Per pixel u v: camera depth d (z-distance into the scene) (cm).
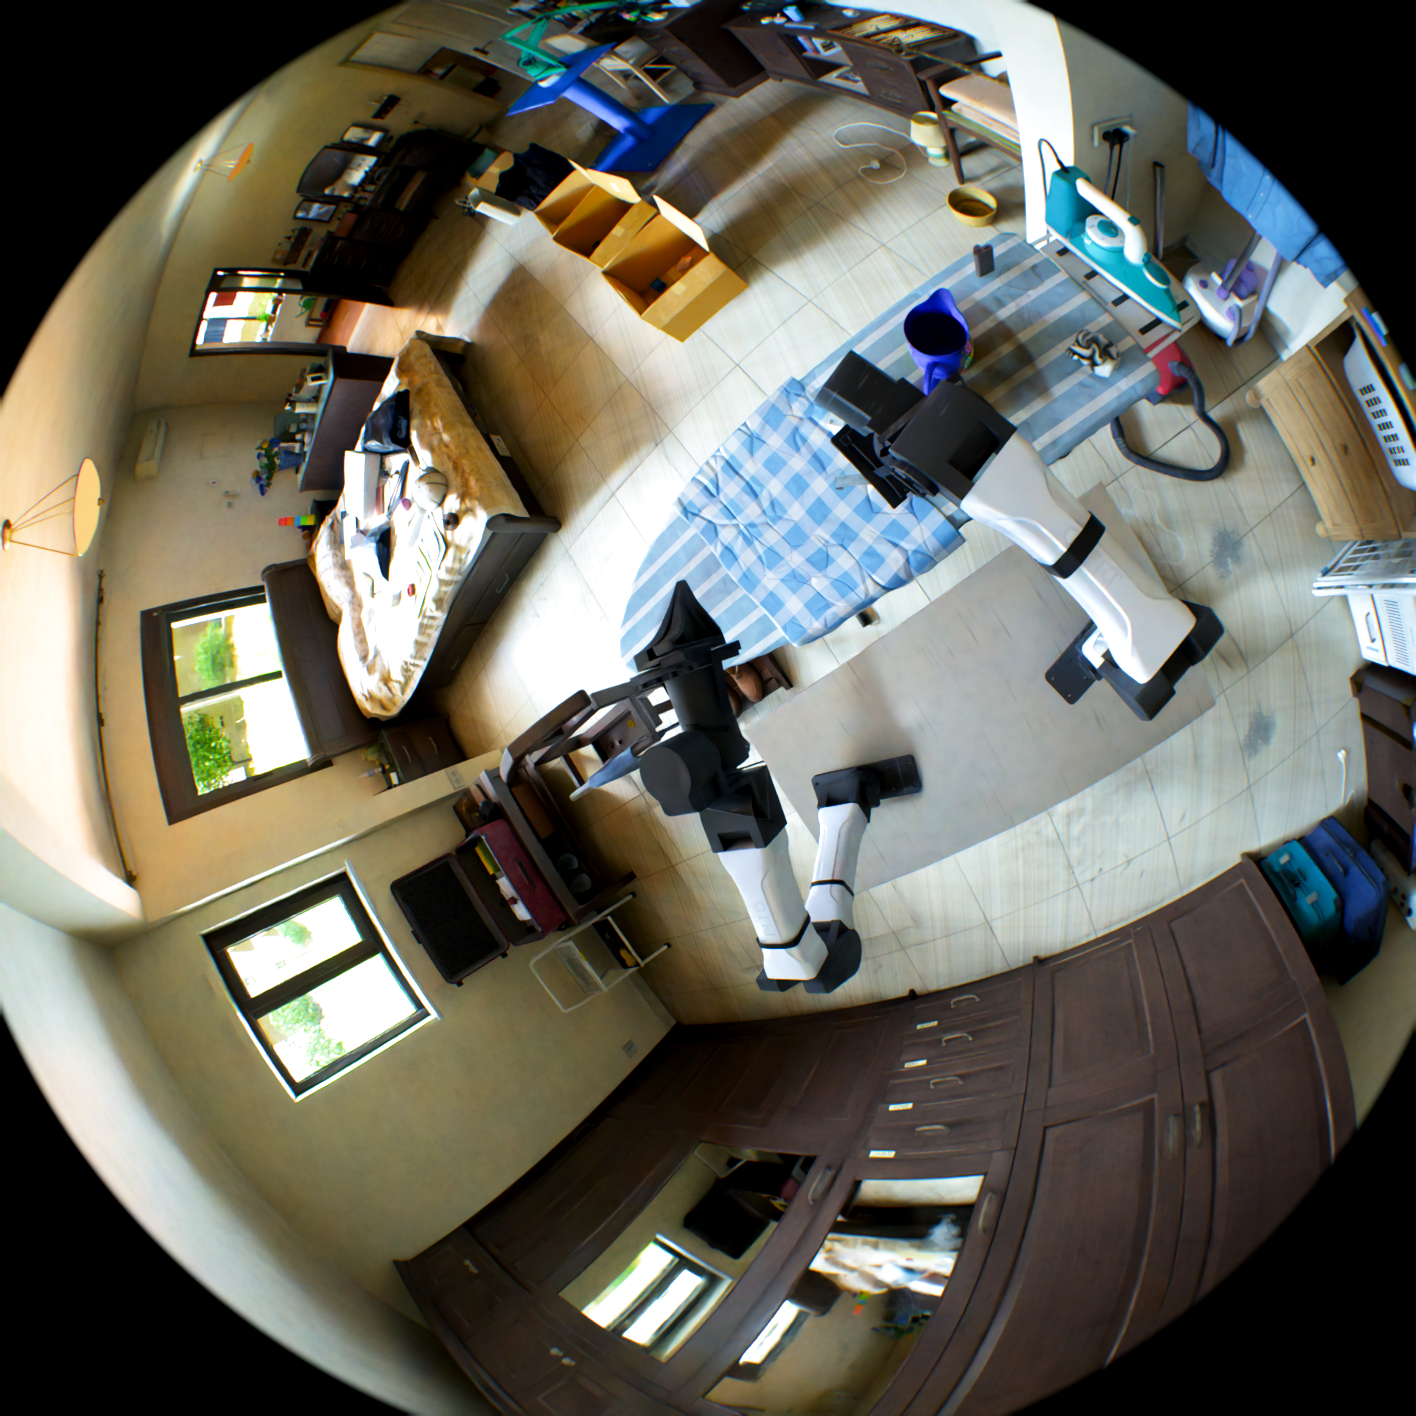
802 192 119.0
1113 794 127.8
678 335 162.3
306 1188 75.5
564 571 230.8
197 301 129.7
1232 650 93.7
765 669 182.8
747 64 76.4
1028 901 151.2
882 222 111.2
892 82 54.2
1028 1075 98.3
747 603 86.8
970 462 26.0
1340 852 51.6
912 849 82.9
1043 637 63.5
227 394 259.4
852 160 102.0
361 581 261.9
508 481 202.2
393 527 228.9
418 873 218.7
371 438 195.5
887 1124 115.3
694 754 42.6
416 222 229.1
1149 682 23.3
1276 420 52.4
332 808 260.1
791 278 137.5
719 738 47.6
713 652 47.0
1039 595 62.3
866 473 45.1
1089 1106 70.6
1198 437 82.1
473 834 215.5
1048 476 23.4
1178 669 26.0
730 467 81.5
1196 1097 43.8
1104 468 106.4
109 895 58.2
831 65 64.3
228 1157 54.8
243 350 232.3
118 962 65.9
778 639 85.5
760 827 47.0
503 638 269.1
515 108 84.6
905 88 54.7
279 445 230.5
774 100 96.8
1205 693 49.2
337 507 269.6
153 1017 69.1
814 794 91.0
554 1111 193.6
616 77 95.8
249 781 219.8
